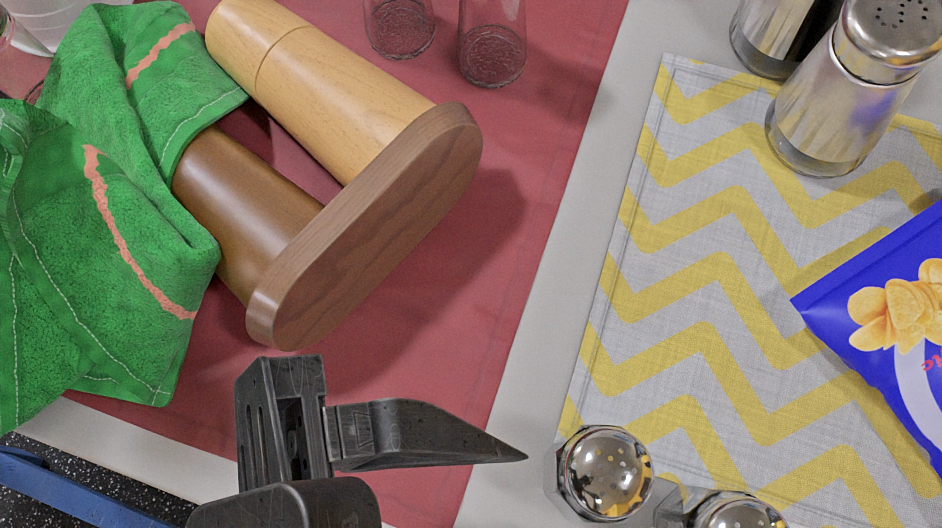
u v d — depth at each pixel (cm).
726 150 49.8
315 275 40.9
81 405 46.5
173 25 49.2
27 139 37.5
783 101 46.7
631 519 43.8
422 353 46.8
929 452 41.6
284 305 40.4
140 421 46.1
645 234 48.3
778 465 44.2
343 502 20.1
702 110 50.6
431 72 52.2
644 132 50.3
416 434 30.8
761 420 44.9
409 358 46.7
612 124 50.8
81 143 40.6
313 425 29.9
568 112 51.1
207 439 45.7
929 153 49.3
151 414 46.2
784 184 49.0
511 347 46.8
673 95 51.0
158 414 46.2
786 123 46.6
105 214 41.0
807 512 43.4
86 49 45.8
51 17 54.3
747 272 47.4
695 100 50.8
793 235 48.0
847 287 43.8
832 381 45.4
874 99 41.6
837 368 45.6
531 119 51.0
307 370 30.5
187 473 45.2
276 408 28.5
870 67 39.7
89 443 45.9
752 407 45.1
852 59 40.2
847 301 43.2
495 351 46.7
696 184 49.2
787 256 47.7
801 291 44.4
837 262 47.5
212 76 48.7
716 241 48.1
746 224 48.3
